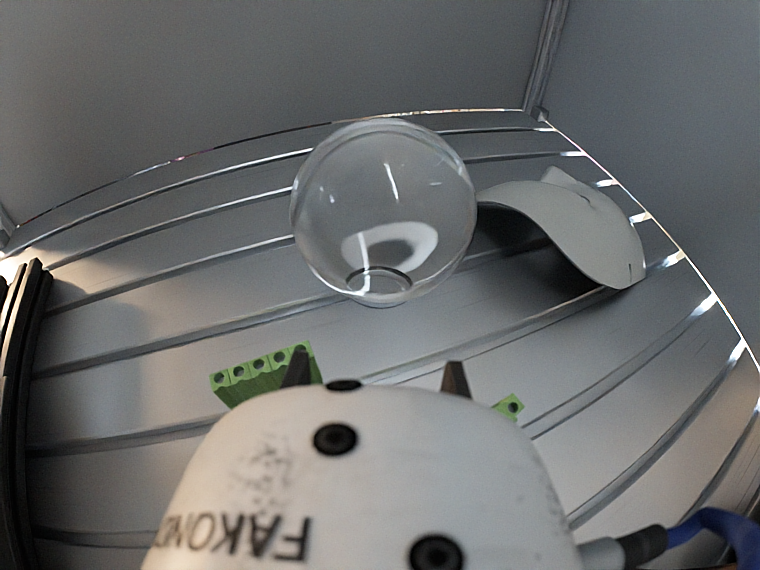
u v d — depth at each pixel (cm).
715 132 18.1
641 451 14.8
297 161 30.6
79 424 14.4
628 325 20.4
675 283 23.2
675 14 15.8
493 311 21.0
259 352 18.7
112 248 23.4
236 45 25.1
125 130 26.4
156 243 23.8
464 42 32.0
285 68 29.0
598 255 19.2
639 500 12.9
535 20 30.8
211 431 5.4
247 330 19.6
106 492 12.3
